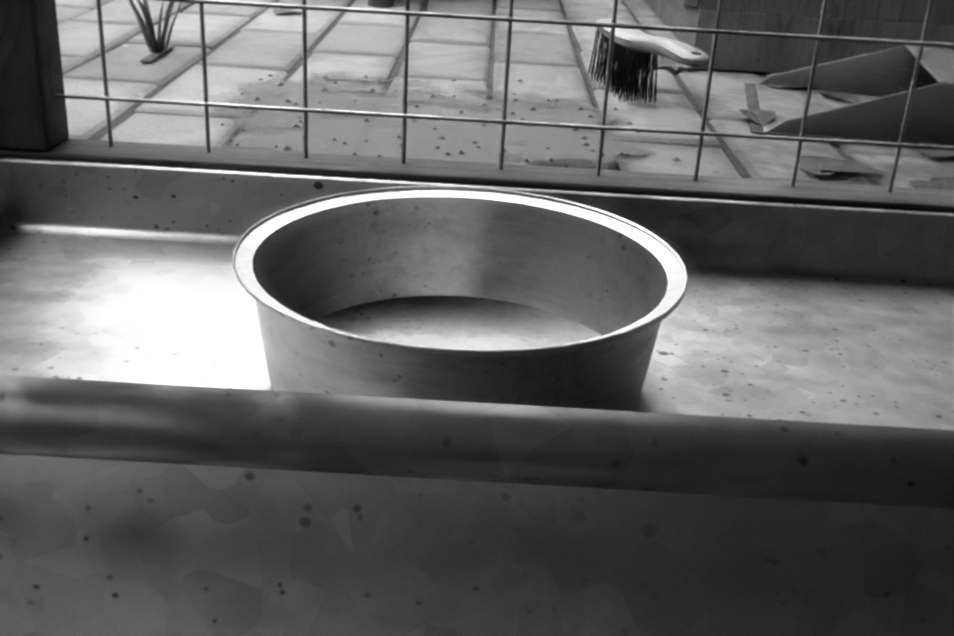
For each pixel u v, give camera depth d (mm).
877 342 480
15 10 512
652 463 174
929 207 542
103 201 544
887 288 541
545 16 1667
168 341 443
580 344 344
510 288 492
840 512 253
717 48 1331
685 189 542
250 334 453
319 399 177
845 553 254
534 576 254
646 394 423
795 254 548
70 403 174
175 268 514
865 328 494
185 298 483
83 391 176
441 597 254
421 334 457
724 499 253
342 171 541
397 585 254
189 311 470
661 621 255
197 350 437
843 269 550
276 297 435
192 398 175
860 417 415
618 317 456
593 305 469
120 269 509
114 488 253
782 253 548
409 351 336
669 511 253
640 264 440
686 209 539
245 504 253
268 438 173
